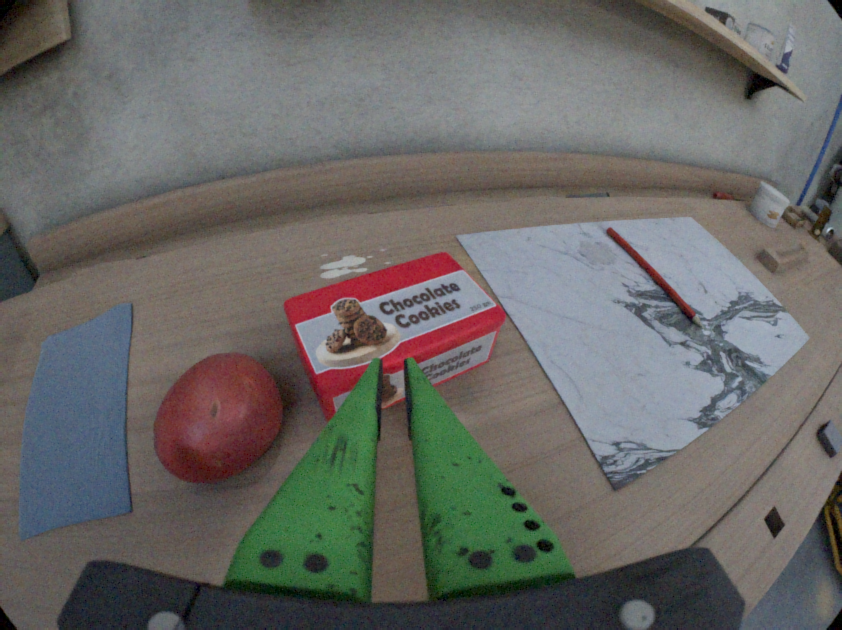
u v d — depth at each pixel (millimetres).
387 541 180
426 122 525
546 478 211
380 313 232
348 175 506
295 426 225
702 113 650
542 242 388
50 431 181
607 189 667
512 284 334
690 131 683
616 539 181
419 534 184
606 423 238
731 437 228
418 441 107
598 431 233
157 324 271
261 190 474
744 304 352
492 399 251
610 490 204
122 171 398
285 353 264
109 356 239
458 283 257
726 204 594
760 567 148
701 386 263
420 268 265
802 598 589
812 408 246
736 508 185
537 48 475
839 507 731
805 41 507
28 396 197
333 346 211
